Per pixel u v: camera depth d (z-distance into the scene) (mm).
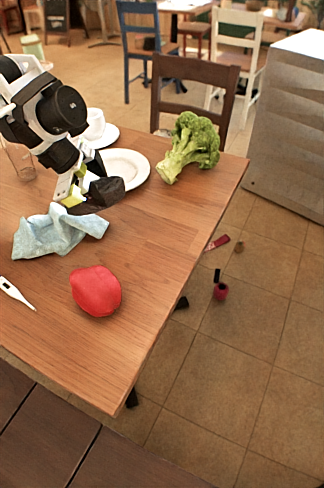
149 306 507
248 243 1558
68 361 446
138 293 524
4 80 332
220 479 895
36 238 565
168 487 560
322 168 1411
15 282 541
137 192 705
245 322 1267
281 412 1028
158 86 1150
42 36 4563
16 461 584
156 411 1043
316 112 1265
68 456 597
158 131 1112
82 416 652
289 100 1313
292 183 1582
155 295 521
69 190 439
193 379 1116
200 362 1159
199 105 2628
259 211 1717
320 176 1444
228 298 1345
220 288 1286
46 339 469
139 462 591
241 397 1069
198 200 684
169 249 589
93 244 600
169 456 946
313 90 1214
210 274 1432
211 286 1387
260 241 1566
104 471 579
